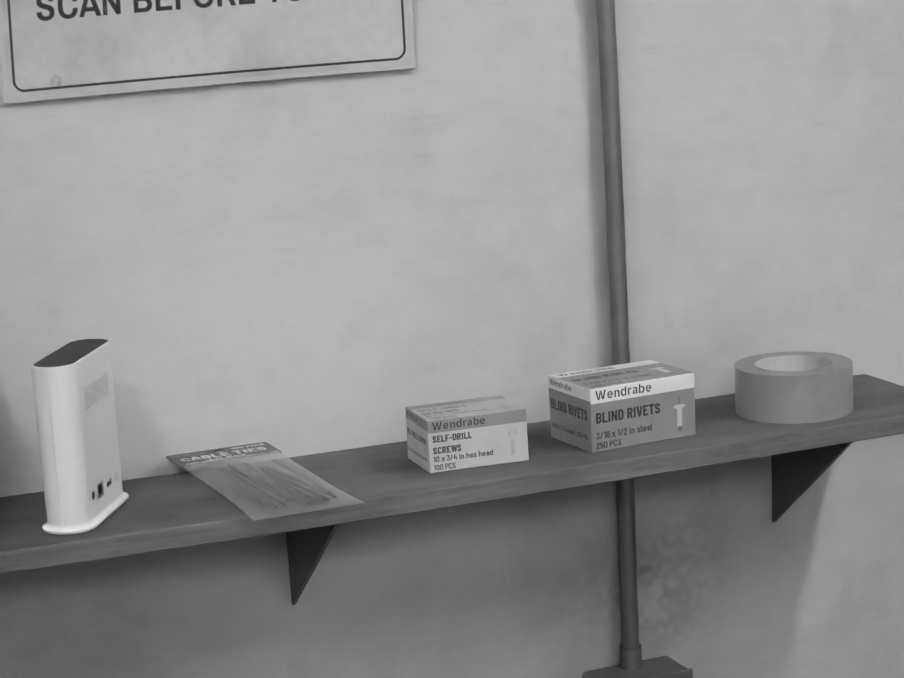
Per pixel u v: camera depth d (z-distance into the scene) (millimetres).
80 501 1762
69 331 1934
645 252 2142
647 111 2117
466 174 2056
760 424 2023
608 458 1926
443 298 2067
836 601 2300
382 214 2030
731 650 2258
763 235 2190
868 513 2296
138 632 2005
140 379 1967
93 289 1936
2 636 1955
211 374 1992
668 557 2209
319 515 1818
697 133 2142
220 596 2030
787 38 2164
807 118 2188
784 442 1982
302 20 1960
